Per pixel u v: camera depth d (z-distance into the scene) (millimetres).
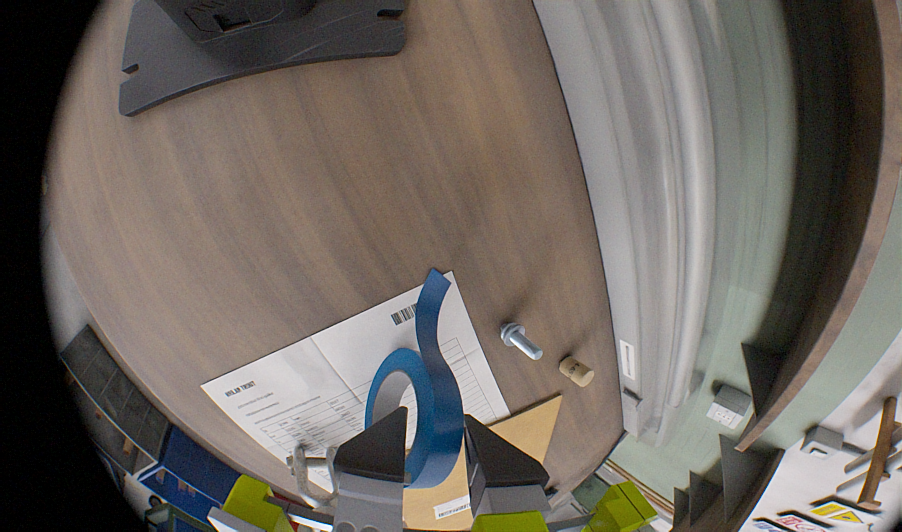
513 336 209
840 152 166
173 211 74
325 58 108
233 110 88
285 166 114
